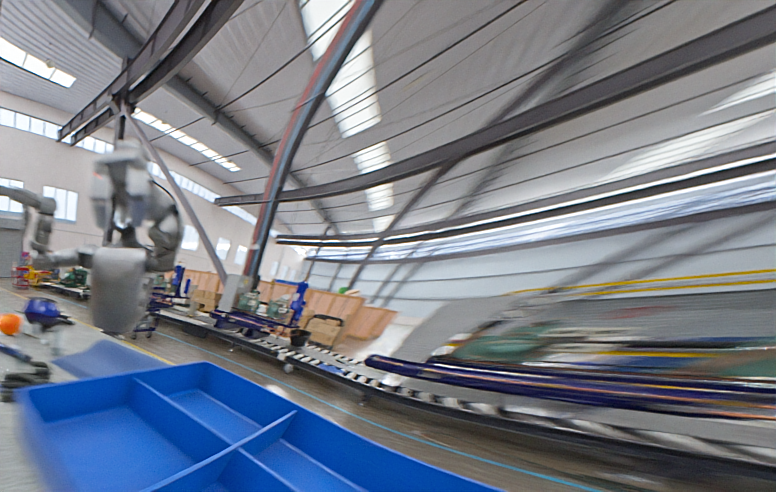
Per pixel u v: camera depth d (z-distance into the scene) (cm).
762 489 155.6
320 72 404.7
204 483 16.0
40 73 908.2
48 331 54.6
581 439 152.3
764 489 155.8
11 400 27.1
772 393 153.6
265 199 516.4
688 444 148.6
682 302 258.5
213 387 29.3
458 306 187.5
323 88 420.3
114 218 69.3
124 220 36.5
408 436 169.9
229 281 368.9
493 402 191.8
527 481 135.5
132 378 25.0
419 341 203.1
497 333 300.3
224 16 550.7
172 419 20.8
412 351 206.9
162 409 21.8
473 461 147.5
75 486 11.5
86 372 34.1
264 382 256.5
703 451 142.8
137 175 28.6
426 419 201.2
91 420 24.0
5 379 28.6
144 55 664.8
